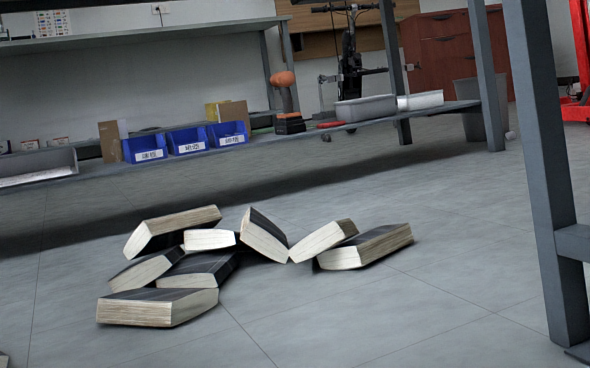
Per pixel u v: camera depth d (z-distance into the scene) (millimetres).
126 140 2093
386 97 2518
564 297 823
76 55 4625
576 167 2031
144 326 1152
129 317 1149
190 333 1084
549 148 824
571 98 3267
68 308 1328
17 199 3394
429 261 1287
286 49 4701
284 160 3382
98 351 1064
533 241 1318
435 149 2943
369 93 5718
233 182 2835
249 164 3435
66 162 2237
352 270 1302
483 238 1393
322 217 1845
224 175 3125
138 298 1162
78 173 1963
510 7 833
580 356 794
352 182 2372
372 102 2488
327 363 893
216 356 973
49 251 1931
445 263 1259
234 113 2458
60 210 2756
